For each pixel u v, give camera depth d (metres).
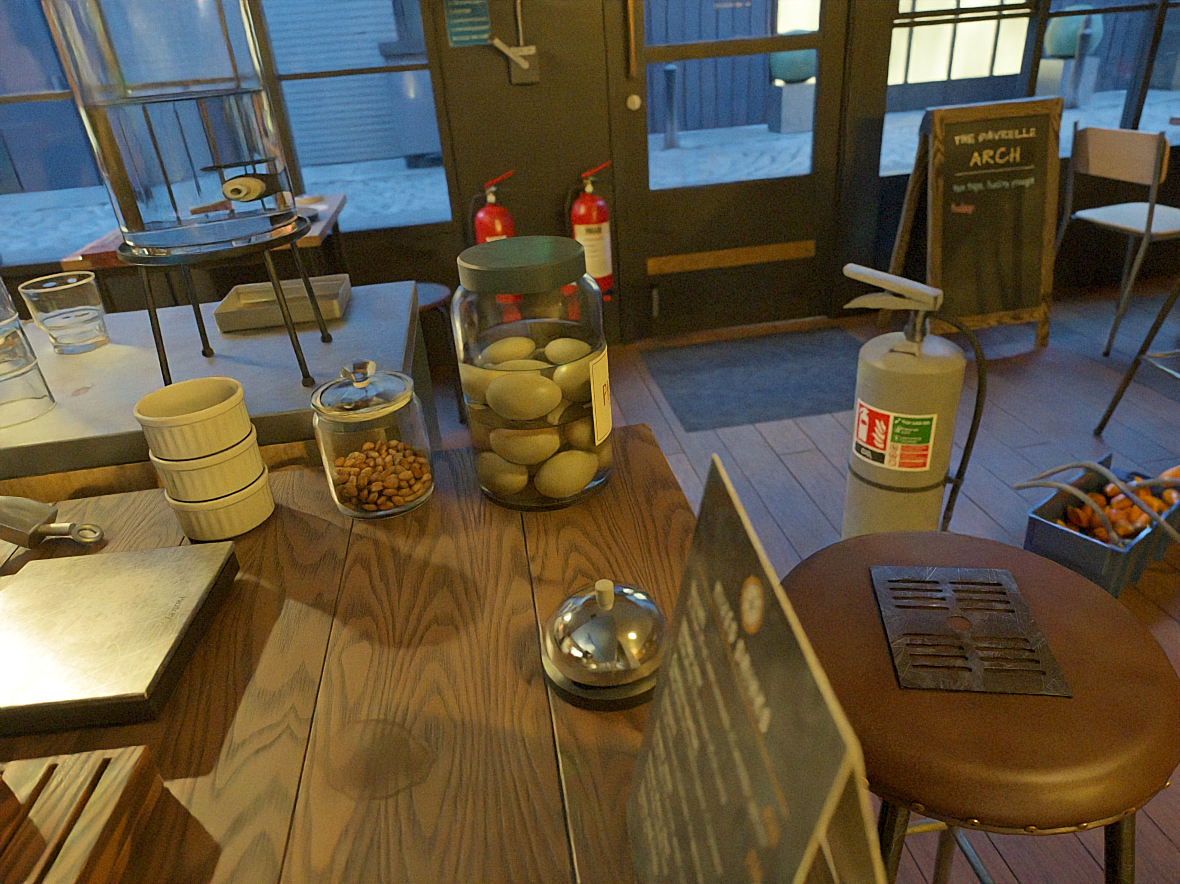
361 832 0.409
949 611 0.670
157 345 0.811
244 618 0.570
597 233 3.010
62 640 0.516
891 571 0.722
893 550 0.757
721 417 2.714
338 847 0.402
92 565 0.591
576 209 2.991
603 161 3.057
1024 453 2.374
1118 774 0.533
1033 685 0.592
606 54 2.880
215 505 0.641
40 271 2.904
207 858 0.402
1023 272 2.992
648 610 0.481
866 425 1.627
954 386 1.540
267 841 0.408
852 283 3.451
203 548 0.601
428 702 0.486
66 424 0.803
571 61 2.881
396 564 0.616
